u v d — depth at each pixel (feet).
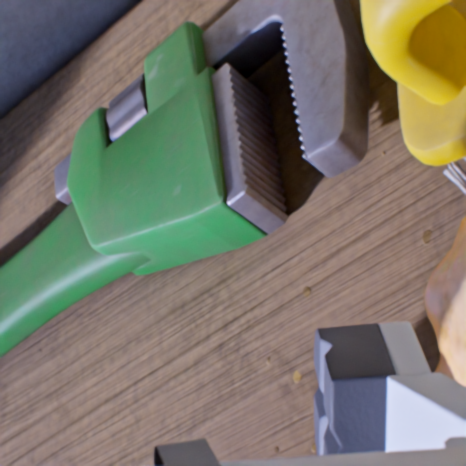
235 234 1.443
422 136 1.180
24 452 1.661
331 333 0.571
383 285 1.311
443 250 1.269
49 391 1.661
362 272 1.337
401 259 1.304
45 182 1.809
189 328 1.503
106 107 1.755
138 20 1.761
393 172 1.346
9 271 1.672
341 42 1.352
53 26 1.868
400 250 1.309
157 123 1.505
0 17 1.842
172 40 1.531
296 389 1.355
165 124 1.493
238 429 1.399
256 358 1.411
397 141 1.355
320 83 1.357
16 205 1.845
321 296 1.368
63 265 1.592
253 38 1.470
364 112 1.355
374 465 0.416
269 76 1.532
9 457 1.681
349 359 0.548
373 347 0.557
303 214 1.423
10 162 1.890
